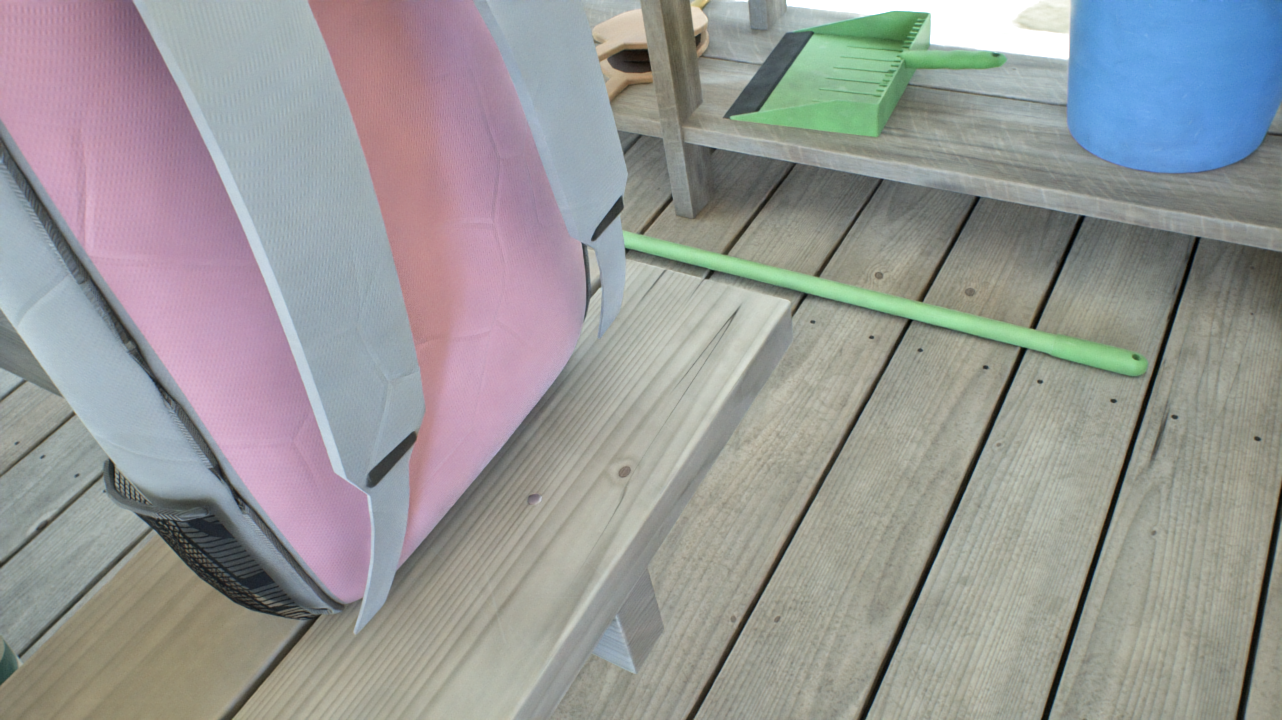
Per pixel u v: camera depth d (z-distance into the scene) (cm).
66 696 50.2
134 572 55.3
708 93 139.6
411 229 41.4
